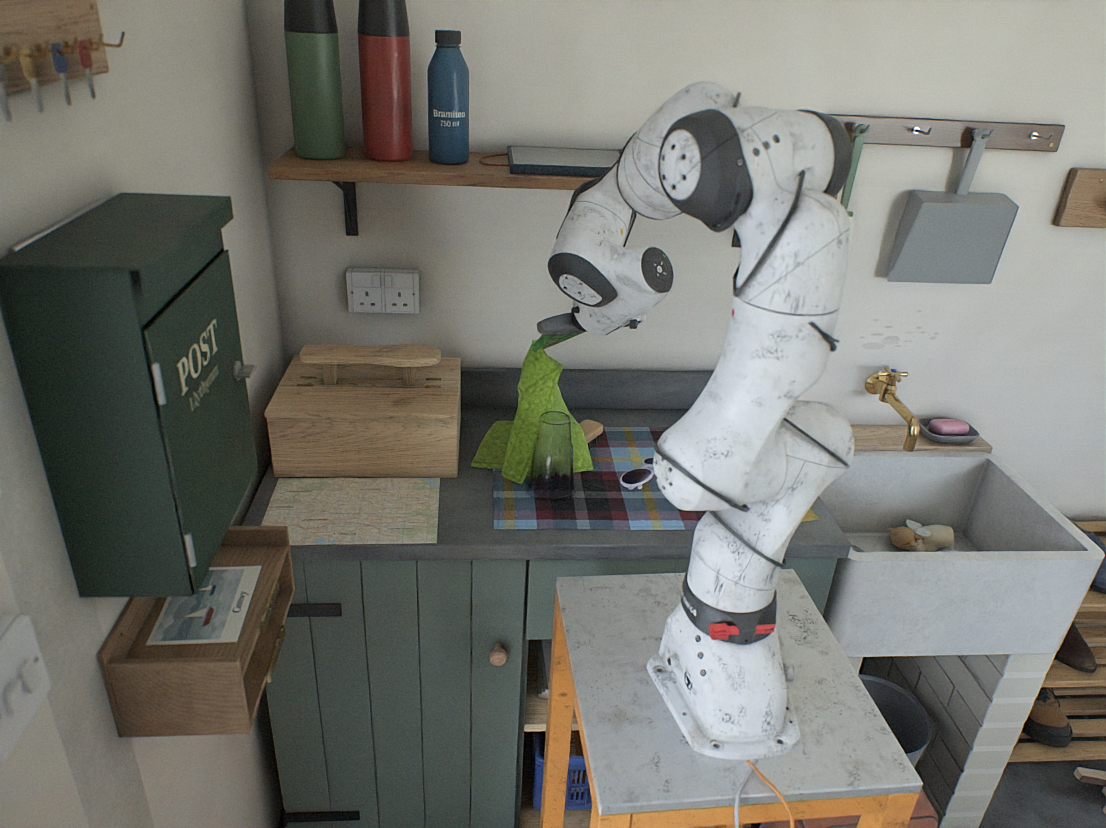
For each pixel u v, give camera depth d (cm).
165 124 108.4
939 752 190.7
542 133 159.0
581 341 180.1
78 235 77.6
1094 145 168.4
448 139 143.9
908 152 166.2
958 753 183.2
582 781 183.9
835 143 85.4
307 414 145.0
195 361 86.1
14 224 73.5
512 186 141.8
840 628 156.1
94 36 84.9
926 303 182.1
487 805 168.3
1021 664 167.3
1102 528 210.0
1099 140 168.0
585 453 158.6
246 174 146.1
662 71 155.4
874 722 103.8
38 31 74.2
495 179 141.0
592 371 180.4
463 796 166.5
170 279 80.2
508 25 149.8
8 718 68.7
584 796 178.5
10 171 72.8
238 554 113.7
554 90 155.6
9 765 73.5
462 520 142.6
